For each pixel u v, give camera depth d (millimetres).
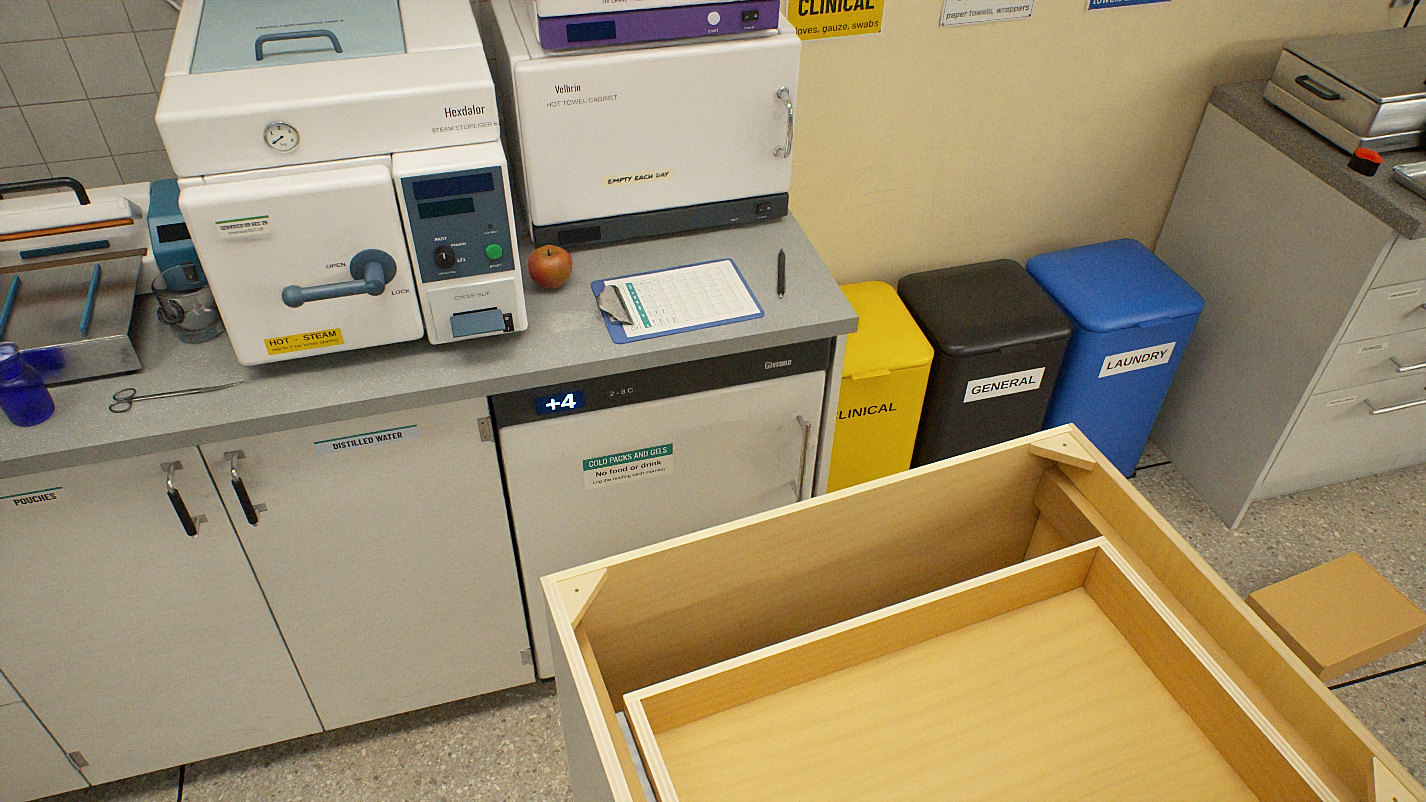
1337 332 2041
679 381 1588
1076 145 2265
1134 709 1241
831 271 2305
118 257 1531
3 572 1466
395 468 1543
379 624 1763
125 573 1530
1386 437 2360
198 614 1627
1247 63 2249
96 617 1571
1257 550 2393
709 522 1831
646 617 1319
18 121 1627
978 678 1270
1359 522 2463
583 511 1720
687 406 1628
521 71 1453
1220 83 2264
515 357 1480
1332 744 1104
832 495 1315
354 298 1380
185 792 1919
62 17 1550
